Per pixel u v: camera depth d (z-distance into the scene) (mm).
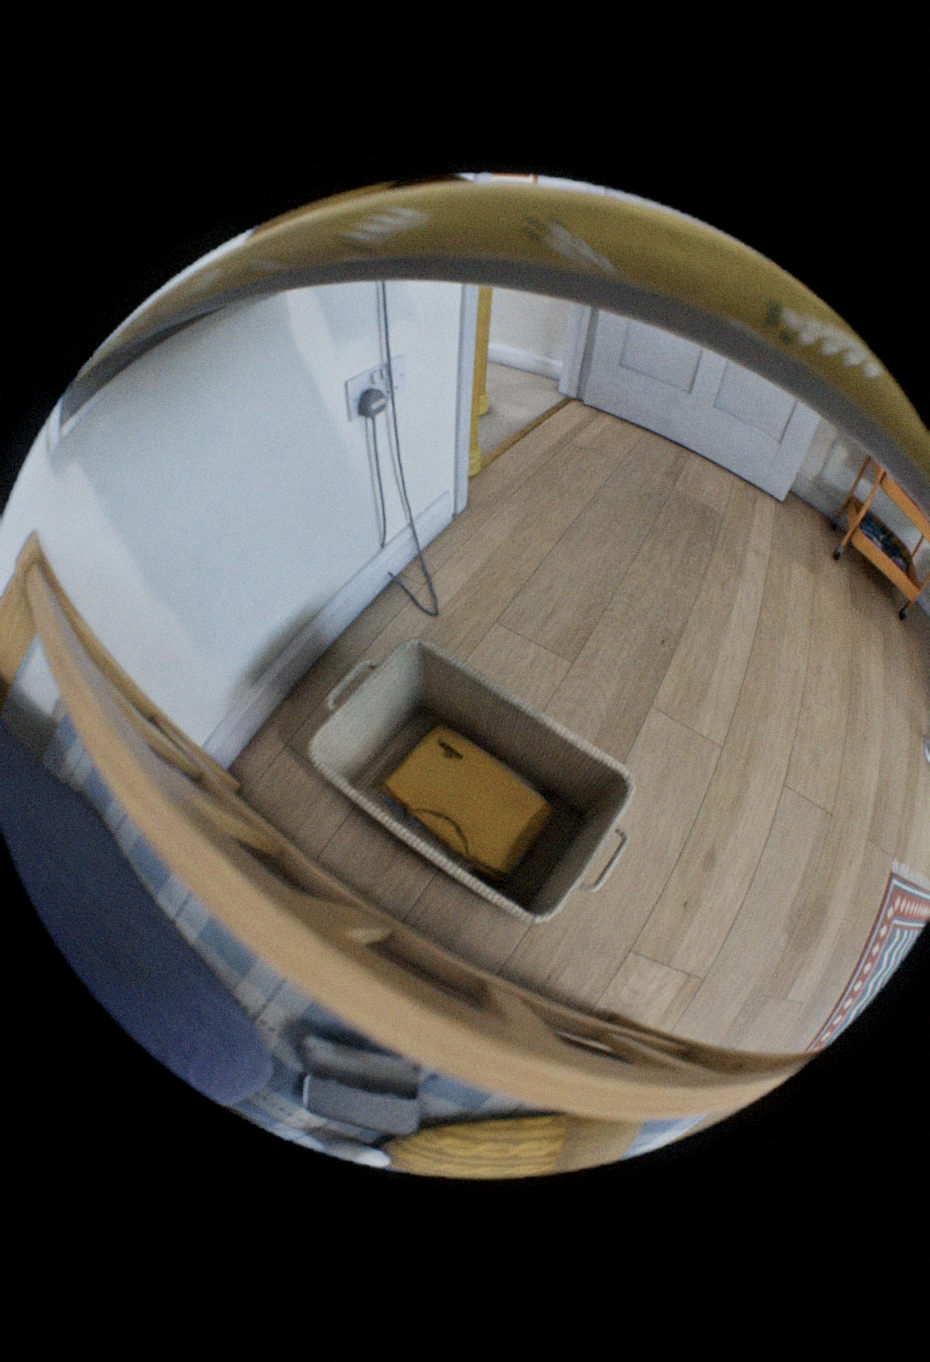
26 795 162
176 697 652
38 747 363
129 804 159
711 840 829
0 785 113
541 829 793
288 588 805
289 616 850
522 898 764
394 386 719
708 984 670
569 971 700
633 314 78
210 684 724
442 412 914
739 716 973
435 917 745
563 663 1015
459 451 1051
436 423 922
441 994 181
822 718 981
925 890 651
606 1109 105
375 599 1073
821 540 1366
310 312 451
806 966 653
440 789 802
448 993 428
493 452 1391
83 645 370
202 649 668
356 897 461
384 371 662
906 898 669
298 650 906
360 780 855
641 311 76
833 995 574
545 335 1600
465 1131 198
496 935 733
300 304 423
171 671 618
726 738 944
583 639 1049
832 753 932
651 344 1258
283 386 520
